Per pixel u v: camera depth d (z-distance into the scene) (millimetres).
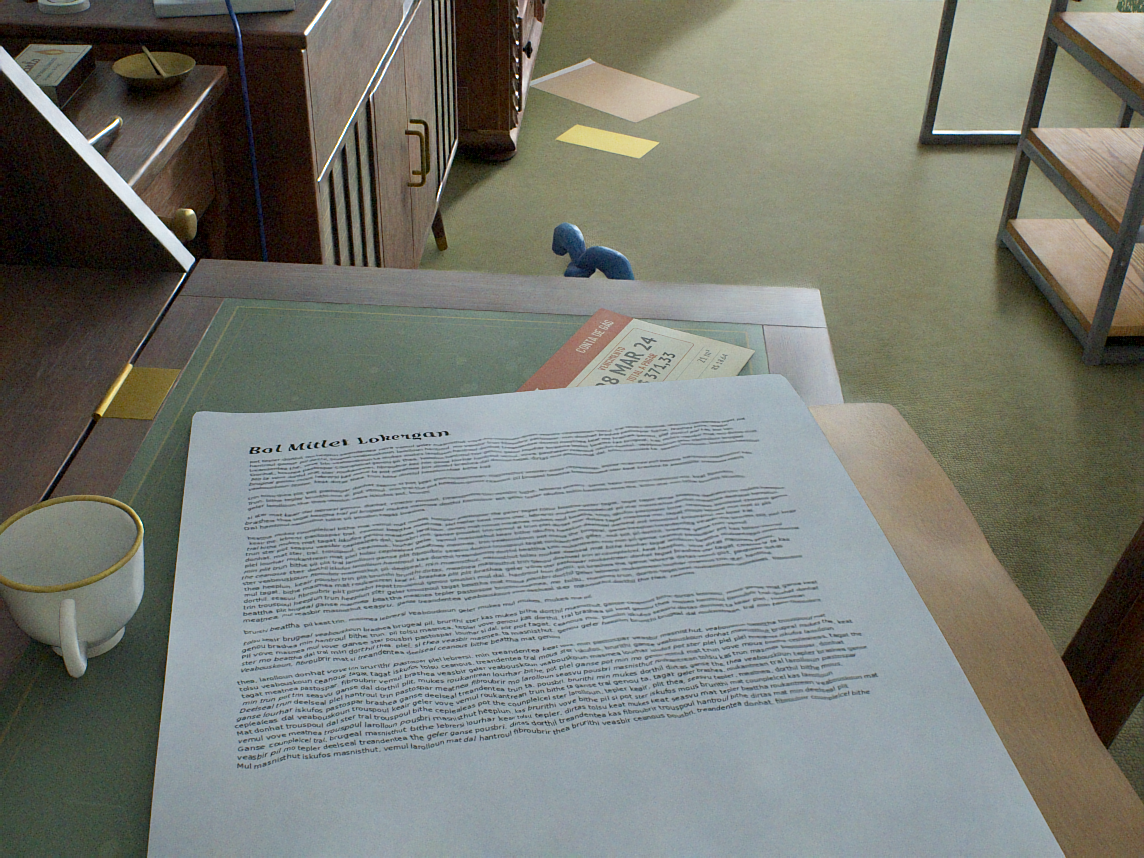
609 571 579
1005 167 2969
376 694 510
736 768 485
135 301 781
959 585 592
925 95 3354
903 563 595
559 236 1642
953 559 610
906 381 2185
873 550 597
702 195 2795
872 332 2320
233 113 1284
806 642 541
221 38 1238
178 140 1085
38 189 787
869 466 656
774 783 479
